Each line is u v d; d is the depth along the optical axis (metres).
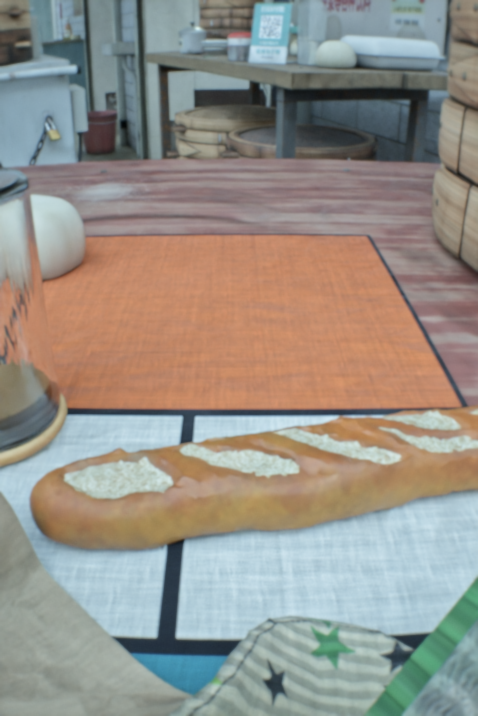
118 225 0.534
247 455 0.218
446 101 0.447
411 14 1.272
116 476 0.213
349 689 0.157
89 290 0.405
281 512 0.205
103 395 0.296
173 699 0.151
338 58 1.057
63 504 0.199
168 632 0.180
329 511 0.210
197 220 0.543
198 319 0.366
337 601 0.190
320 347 0.336
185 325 0.360
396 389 0.299
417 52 1.100
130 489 0.207
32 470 0.247
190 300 0.390
